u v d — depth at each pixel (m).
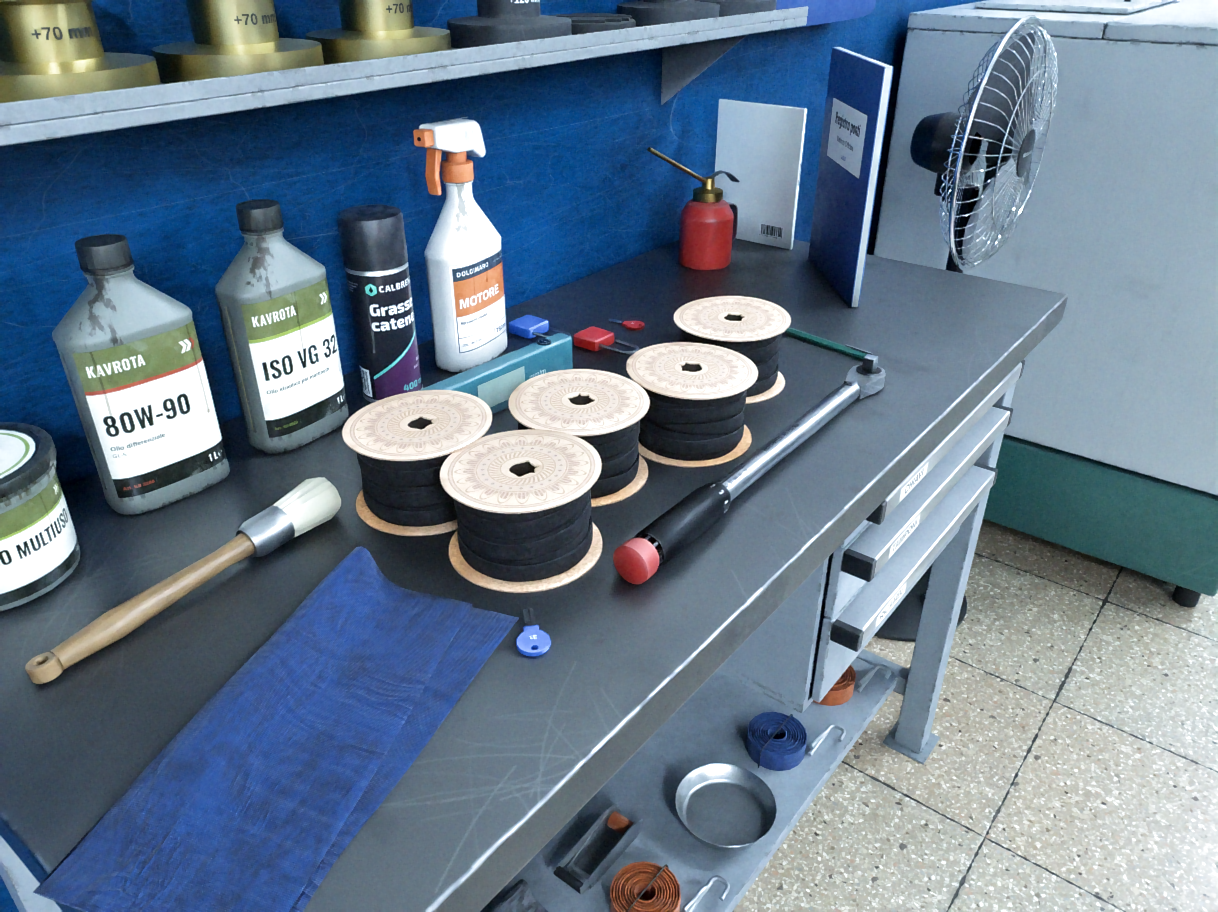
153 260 0.861
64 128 0.616
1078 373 1.984
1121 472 2.018
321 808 0.528
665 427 0.865
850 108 1.206
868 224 1.180
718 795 1.404
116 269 0.721
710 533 0.775
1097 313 1.912
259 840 0.509
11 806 0.535
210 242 0.900
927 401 0.991
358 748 0.566
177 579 0.686
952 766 1.674
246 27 0.744
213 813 0.522
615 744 0.588
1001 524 2.237
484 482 0.704
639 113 1.362
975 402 1.054
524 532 0.688
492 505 0.676
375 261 0.908
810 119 1.783
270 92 0.722
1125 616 2.039
